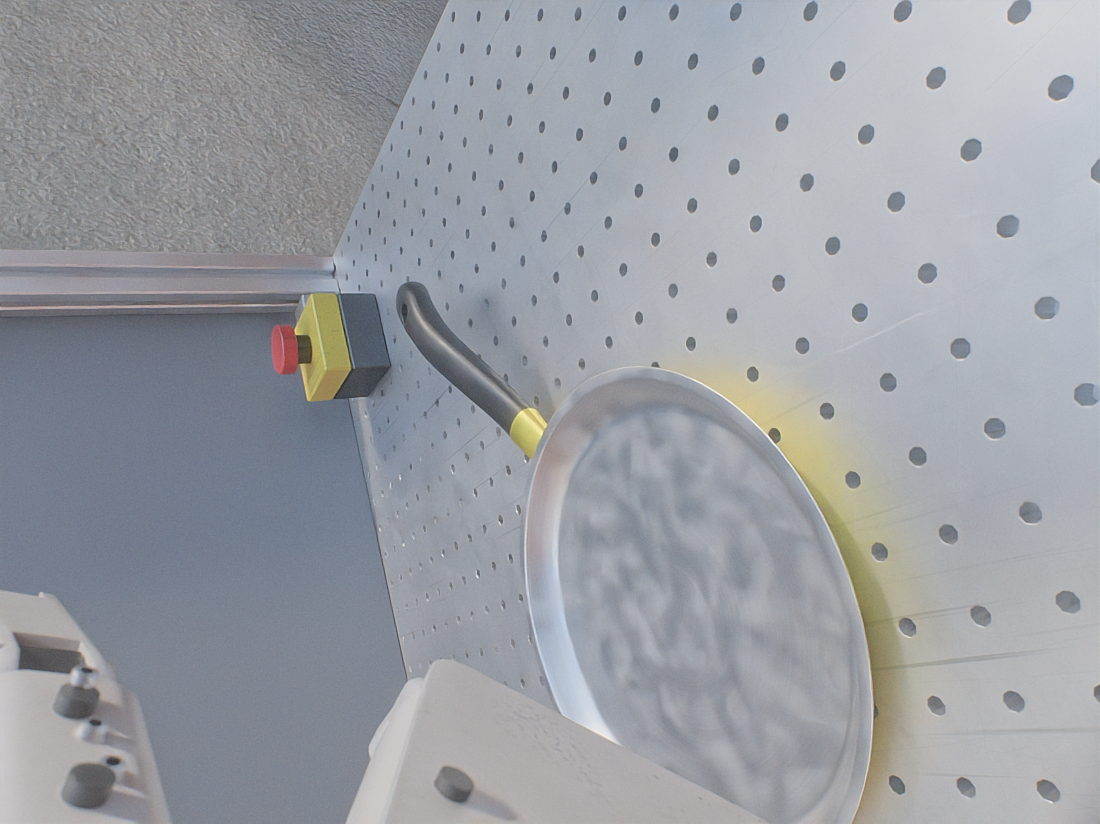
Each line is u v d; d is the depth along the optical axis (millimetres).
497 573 477
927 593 230
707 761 320
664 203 314
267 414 661
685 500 317
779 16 256
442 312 510
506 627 473
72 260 586
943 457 222
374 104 896
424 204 519
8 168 658
